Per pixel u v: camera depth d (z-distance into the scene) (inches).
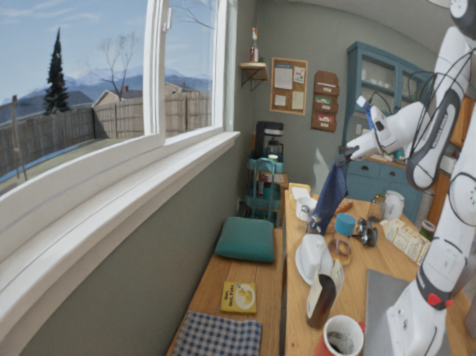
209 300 29.27
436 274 8.28
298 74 78.88
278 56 78.63
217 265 36.92
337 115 80.52
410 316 9.51
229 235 40.16
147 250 18.03
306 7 66.88
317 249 19.49
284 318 44.57
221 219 48.31
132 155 18.37
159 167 20.59
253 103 86.47
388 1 39.34
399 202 27.34
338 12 63.39
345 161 22.06
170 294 23.37
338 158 23.05
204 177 33.44
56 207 9.30
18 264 4.77
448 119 8.49
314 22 68.68
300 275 19.71
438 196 61.72
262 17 73.64
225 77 46.85
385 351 9.54
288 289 18.21
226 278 34.04
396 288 15.21
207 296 29.98
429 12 27.45
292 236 26.40
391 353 9.13
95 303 10.49
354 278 18.48
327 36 69.44
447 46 6.56
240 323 24.94
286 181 83.47
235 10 40.13
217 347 21.68
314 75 77.15
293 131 88.37
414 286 10.72
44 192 8.27
